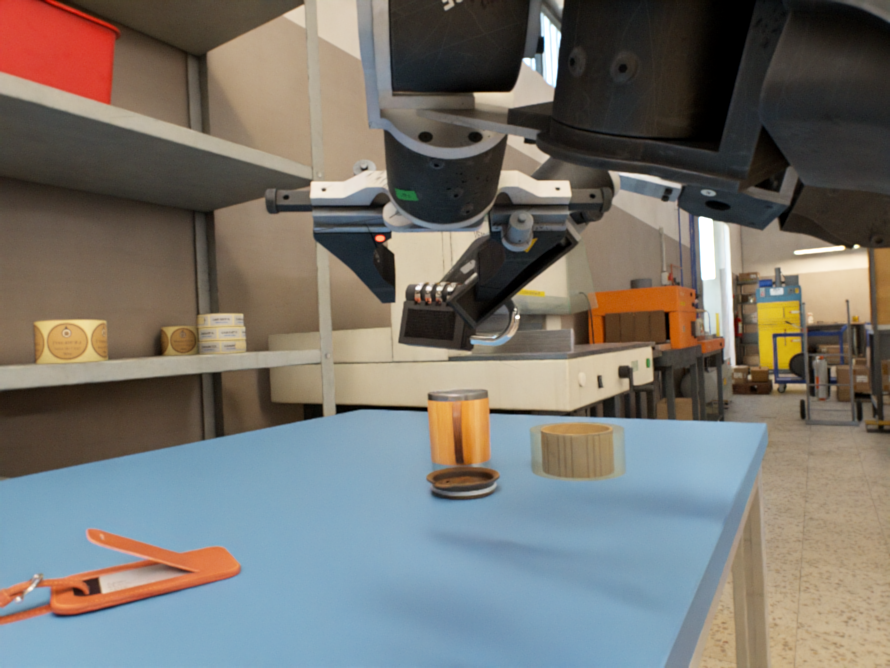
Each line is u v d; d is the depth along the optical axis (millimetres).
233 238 1689
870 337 5602
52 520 571
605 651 292
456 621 330
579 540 449
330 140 2049
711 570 410
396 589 376
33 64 934
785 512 2949
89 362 920
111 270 1393
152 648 316
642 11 139
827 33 105
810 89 107
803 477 3594
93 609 361
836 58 104
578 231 363
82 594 378
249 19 1433
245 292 1717
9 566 451
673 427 937
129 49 1452
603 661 284
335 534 490
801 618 1889
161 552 415
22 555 474
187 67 1579
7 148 1043
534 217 306
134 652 313
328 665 291
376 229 307
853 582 2130
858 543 2497
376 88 225
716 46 140
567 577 383
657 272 6216
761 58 127
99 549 480
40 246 1267
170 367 1025
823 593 2055
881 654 1666
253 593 380
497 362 1277
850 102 104
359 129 2183
